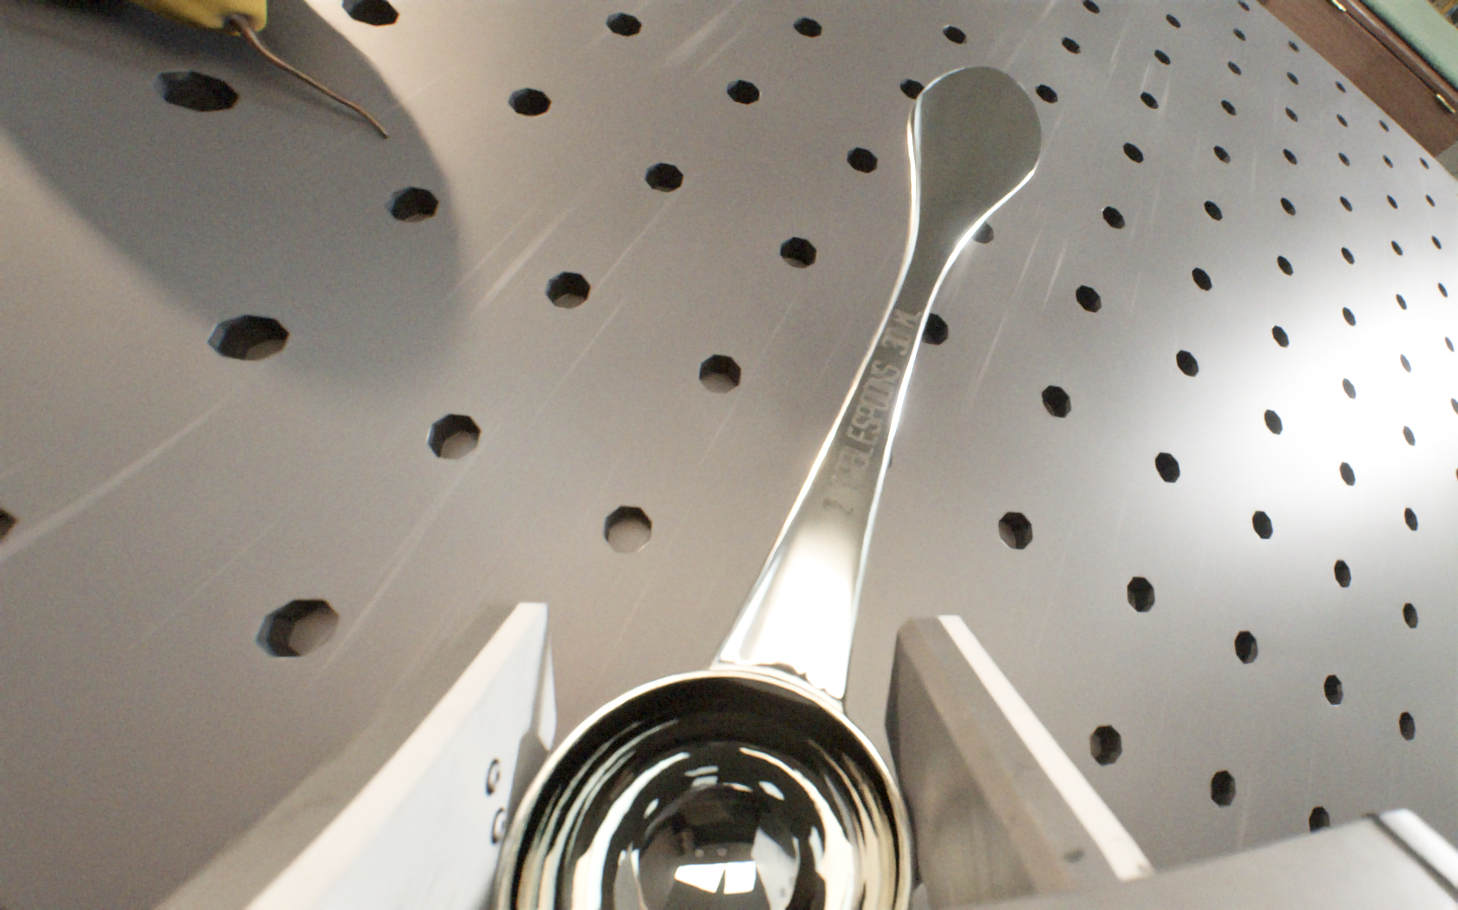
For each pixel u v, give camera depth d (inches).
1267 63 17.21
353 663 5.08
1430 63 29.26
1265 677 9.45
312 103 6.45
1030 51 12.39
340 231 6.14
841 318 8.48
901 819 3.09
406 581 5.44
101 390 5.04
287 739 4.76
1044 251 10.49
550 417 6.51
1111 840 2.05
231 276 5.63
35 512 4.69
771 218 8.54
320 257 5.99
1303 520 10.99
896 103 10.29
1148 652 8.73
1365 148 18.14
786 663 3.23
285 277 5.80
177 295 5.43
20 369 4.93
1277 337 12.85
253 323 5.69
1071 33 13.30
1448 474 13.78
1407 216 17.73
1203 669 9.02
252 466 5.23
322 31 6.75
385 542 5.46
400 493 5.64
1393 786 9.86
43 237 5.25
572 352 6.84
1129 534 9.27
